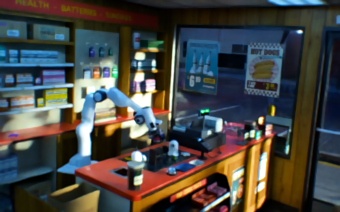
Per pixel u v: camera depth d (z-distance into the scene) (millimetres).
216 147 3344
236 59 4466
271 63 4240
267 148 4037
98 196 2258
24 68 3559
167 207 2491
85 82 4201
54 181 3738
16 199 2192
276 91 4230
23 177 3433
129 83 4610
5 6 3301
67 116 3997
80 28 4058
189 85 5031
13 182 3600
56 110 3936
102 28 4324
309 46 3882
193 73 4970
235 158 3340
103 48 4356
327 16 3742
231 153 3210
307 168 4006
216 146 3341
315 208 4039
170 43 5097
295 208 4135
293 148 4091
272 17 4115
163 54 5121
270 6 4105
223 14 4515
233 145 3470
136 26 4766
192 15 4815
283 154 4218
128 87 4548
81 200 2148
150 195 2283
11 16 3380
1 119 3441
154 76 5260
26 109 3468
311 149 3960
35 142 3779
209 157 3038
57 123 3963
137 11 4784
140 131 5174
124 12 4548
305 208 4097
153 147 3218
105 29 4365
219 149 3272
